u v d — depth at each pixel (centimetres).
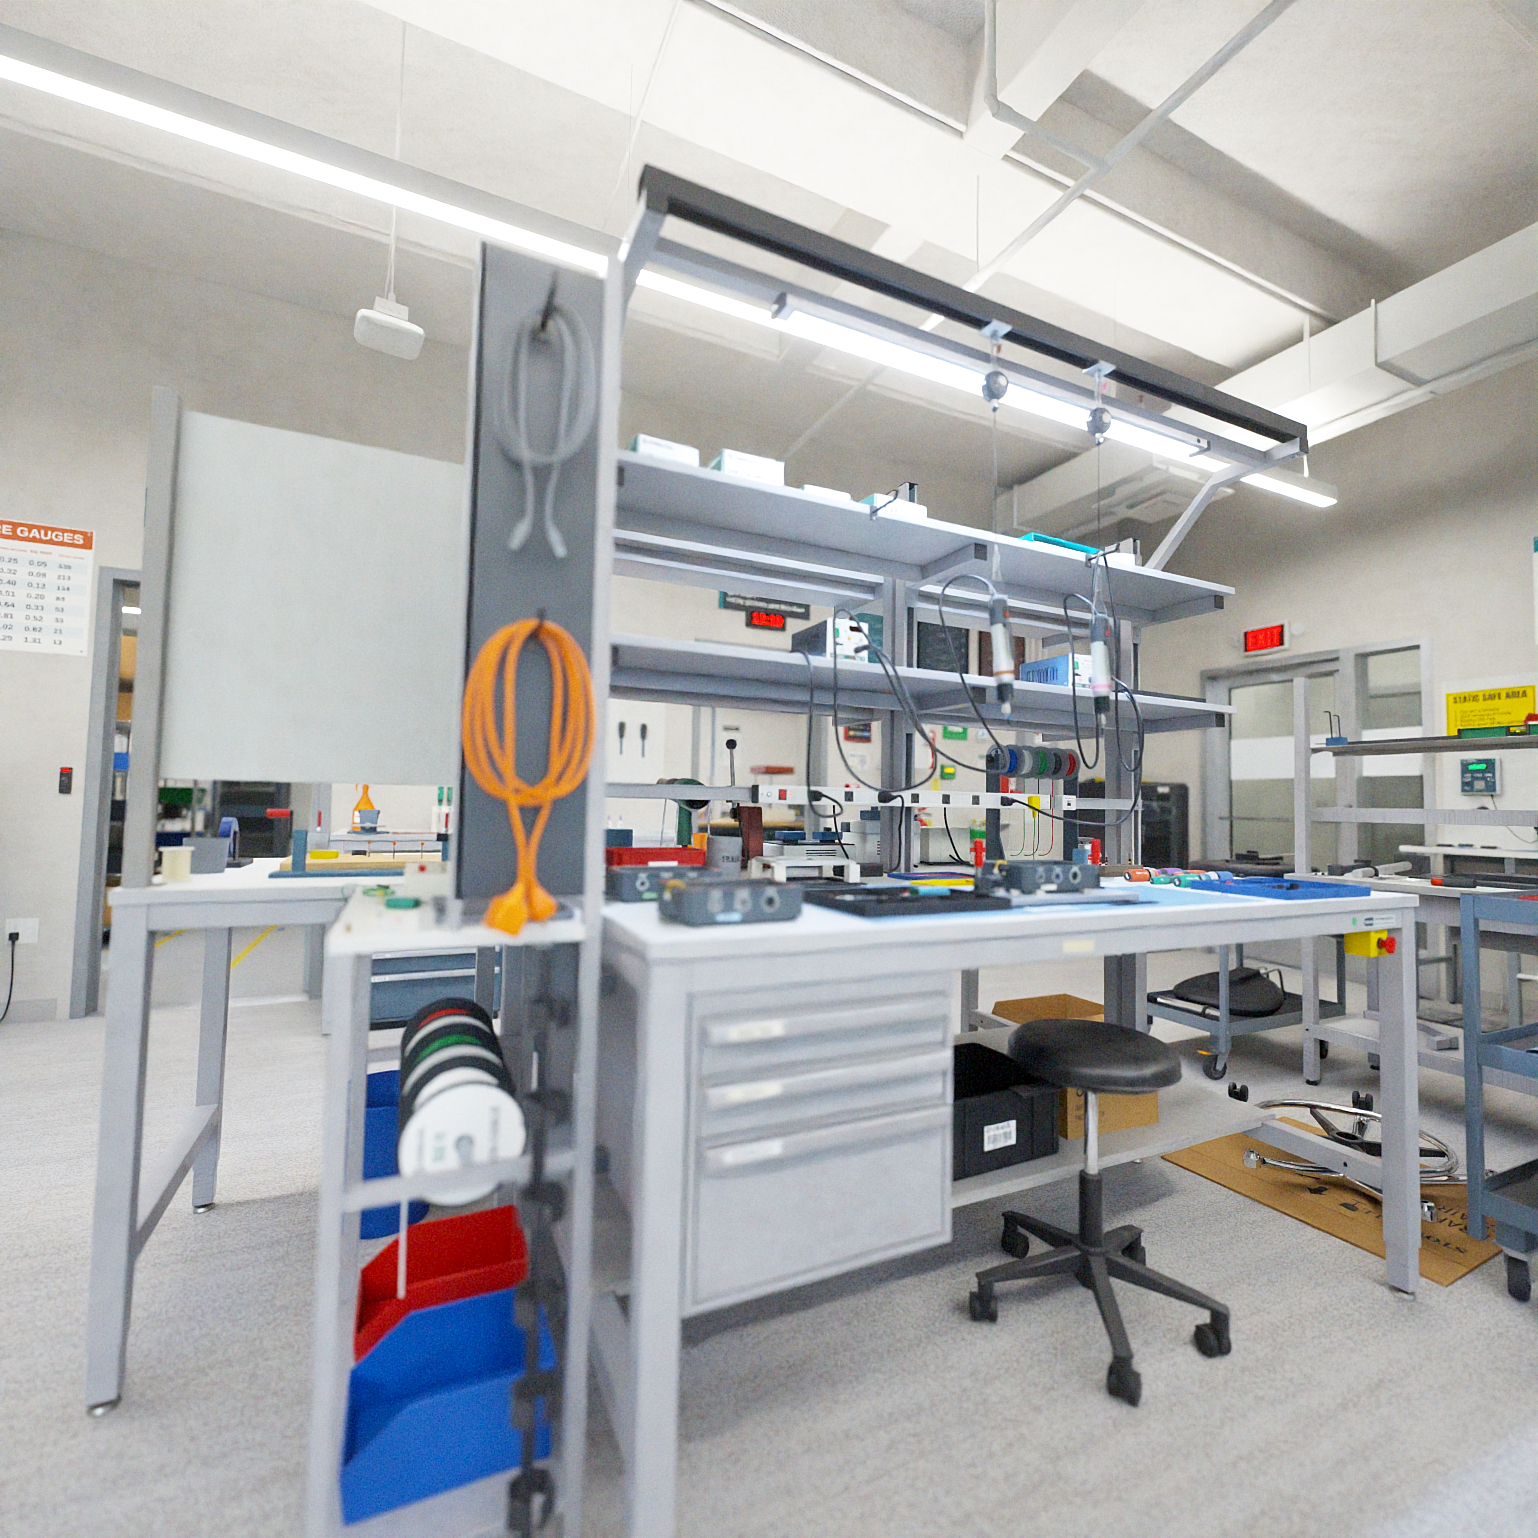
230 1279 165.7
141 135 313.6
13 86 296.5
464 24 254.4
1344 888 162.5
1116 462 498.8
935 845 231.3
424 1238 143.6
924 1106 111.9
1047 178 314.0
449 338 428.4
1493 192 357.5
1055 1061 150.7
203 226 347.6
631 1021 122.0
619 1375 104.8
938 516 583.3
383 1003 343.1
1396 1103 169.8
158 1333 148.8
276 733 146.6
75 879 354.5
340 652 151.7
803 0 261.6
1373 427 491.2
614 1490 117.0
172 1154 165.9
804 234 132.3
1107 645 160.3
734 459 154.0
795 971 103.6
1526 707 416.4
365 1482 98.0
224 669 143.3
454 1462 102.5
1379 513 486.1
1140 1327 156.6
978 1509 115.1
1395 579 476.7
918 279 142.9
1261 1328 157.1
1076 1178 219.6
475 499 101.0
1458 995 439.5
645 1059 95.4
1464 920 173.4
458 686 99.3
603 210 380.1
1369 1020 308.7
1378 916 166.0
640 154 346.8
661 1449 93.2
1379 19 281.2
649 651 142.2
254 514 146.3
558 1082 156.5
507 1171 99.9
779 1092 99.9
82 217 343.8
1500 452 432.6
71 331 360.9
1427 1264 179.6
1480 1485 121.2
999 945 119.4
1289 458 198.3
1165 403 547.8
